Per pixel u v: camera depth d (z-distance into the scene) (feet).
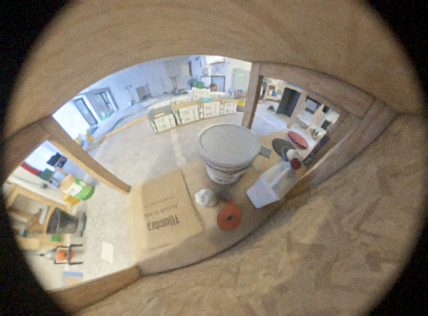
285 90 4.765
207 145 1.213
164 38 0.237
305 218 0.505
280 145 2.426
